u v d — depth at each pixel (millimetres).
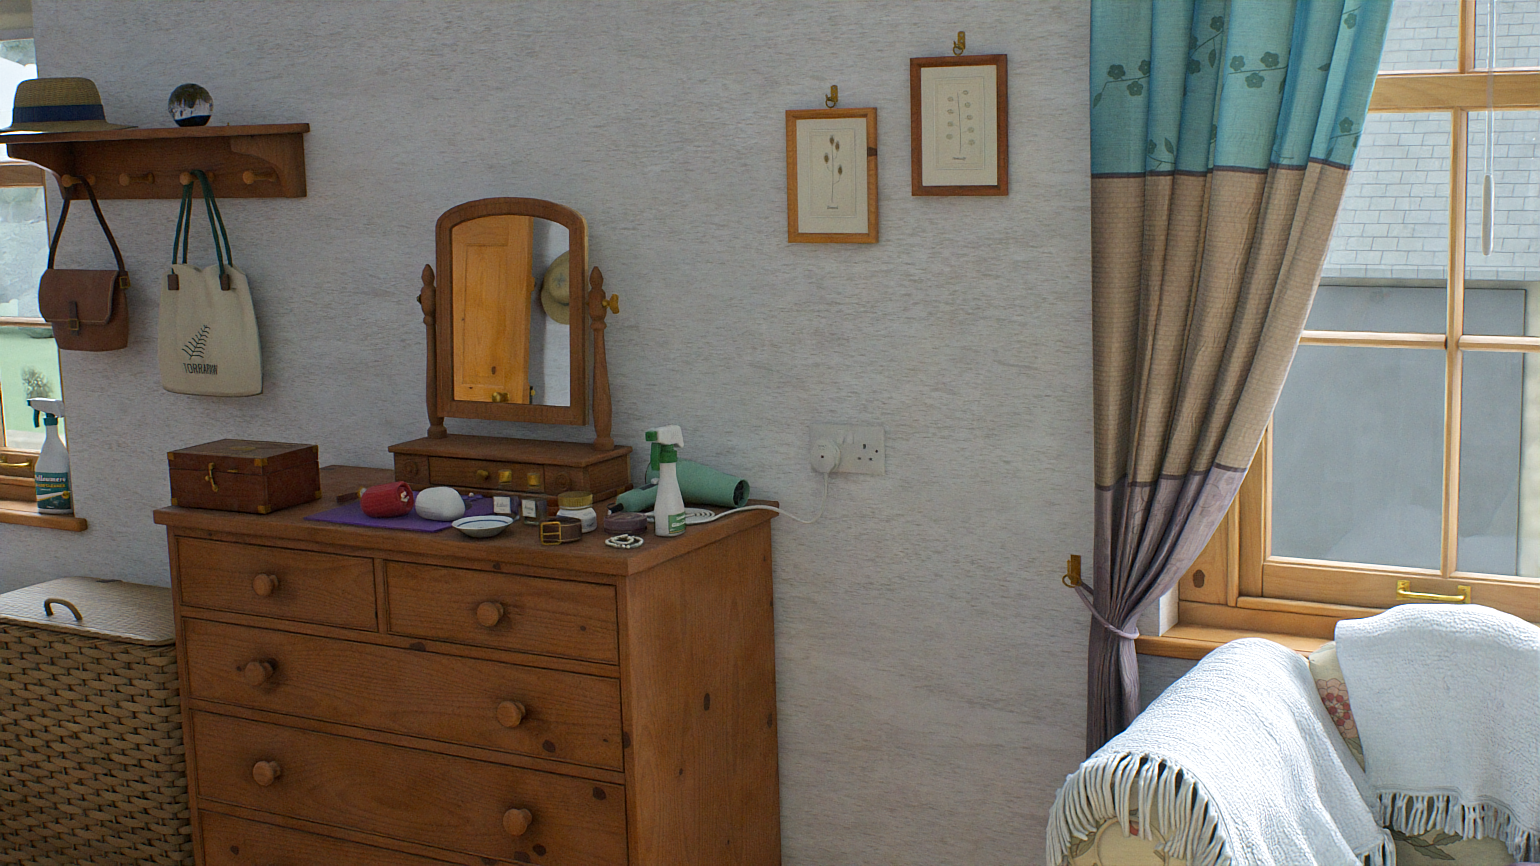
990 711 3363
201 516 3512
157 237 4176
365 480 3801
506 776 3273
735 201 3455
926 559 3378
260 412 4105
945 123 3214
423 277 3705
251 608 3509
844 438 3410
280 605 3472
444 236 3679
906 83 3257
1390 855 2763
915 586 3397
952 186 3223
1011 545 3294
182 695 3633
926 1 3216
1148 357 3008
